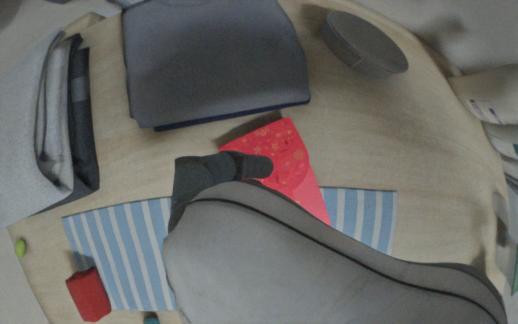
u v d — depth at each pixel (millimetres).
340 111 185
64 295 390
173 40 147
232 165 98
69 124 202
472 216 180
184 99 178
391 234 238
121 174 264
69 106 192
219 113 185
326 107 187
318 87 176
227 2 107
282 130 194
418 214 218
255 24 124
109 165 259
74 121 208
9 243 348
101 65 186
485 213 160
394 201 218
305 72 141
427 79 92
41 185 173
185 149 239
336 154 212
